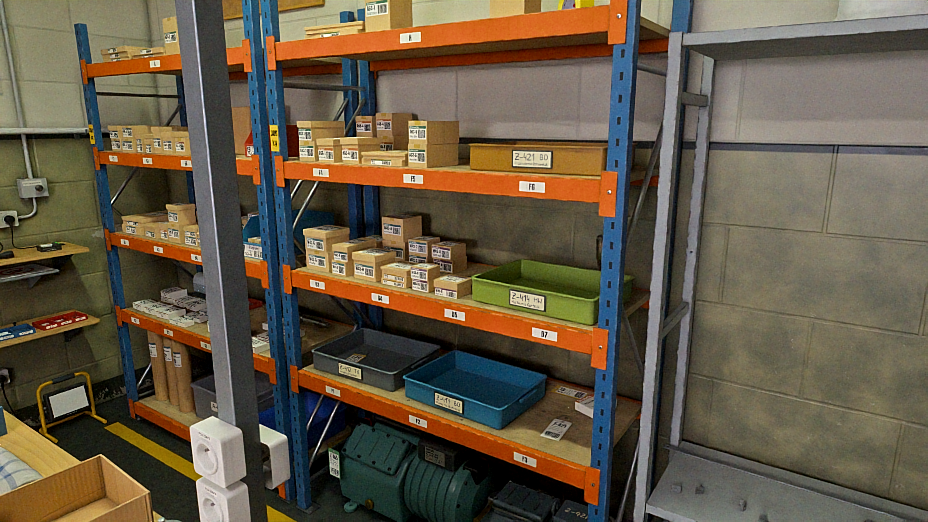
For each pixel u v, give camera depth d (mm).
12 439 1223
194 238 2566
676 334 1904
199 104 711
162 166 2490
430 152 1764
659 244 1455
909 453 1602
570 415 1894
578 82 1930
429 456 2185
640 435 1581
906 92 1461
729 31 1282
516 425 1831
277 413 2353
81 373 3039
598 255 1884
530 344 2228
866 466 1667
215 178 733
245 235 2406
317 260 2132
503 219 2191
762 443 1817
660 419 1990
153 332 3017
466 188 1636
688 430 1942
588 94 1918
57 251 2781
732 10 1641
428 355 2217
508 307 1706
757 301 1747
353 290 1971
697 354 1878
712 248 1791
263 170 2116
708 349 1855
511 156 1599
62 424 3054
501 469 2424
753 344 1777
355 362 2126
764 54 1505
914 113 1460
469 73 2155
